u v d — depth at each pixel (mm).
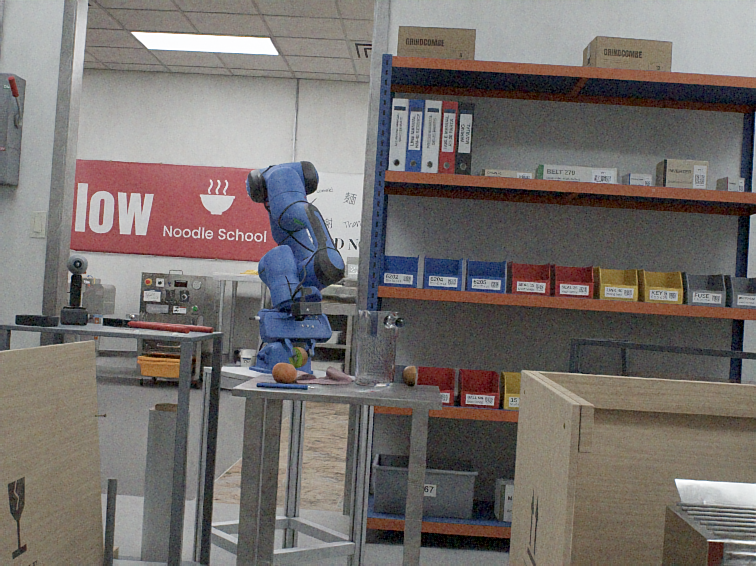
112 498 2049
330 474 5035
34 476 1847
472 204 4113
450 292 3650
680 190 3622
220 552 3394
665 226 4081
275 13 7327
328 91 9494
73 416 2073
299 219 2751
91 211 9556
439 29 3783
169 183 9529
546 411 1689
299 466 3408
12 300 4184
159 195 9531
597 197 4030
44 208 4184
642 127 4090
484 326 4104
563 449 1475
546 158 4104
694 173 3726
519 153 4109
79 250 9555
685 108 4075
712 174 4076
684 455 2099
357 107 9481
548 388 1685
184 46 8463
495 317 4103
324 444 6045
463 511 3726
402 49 3792
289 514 3391
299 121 9501
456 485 3727
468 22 4125
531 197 4095
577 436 1417
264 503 2696
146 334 2364
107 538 2047
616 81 3810
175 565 2352
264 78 9520
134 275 9543
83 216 9558
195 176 9520
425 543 3709
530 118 4109
